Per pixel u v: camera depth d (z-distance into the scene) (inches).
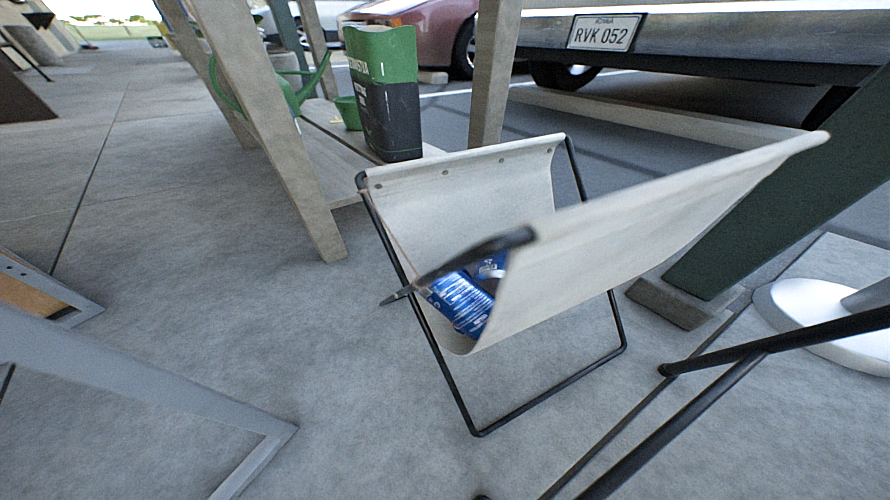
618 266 11.29
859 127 12.94
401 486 15.59
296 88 63.66
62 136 64.52
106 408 18.79
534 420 18.16
